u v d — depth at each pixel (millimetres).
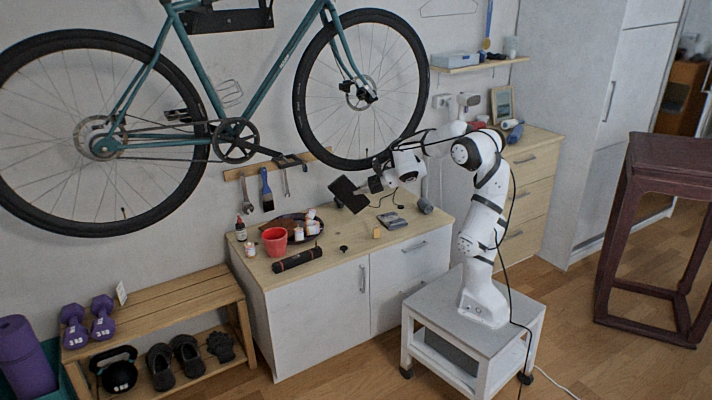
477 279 1681
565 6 2264
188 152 1852
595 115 2277
